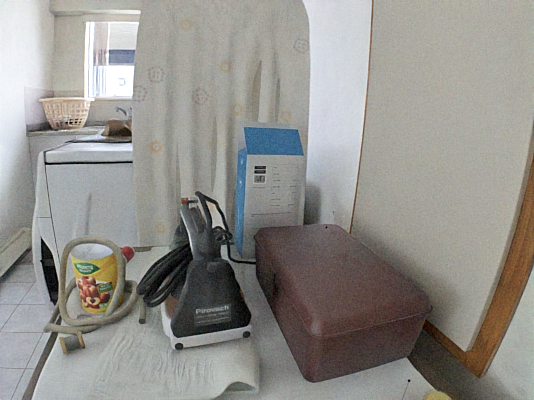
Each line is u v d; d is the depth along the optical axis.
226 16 0.697
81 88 2.605
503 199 0.326
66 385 0.287
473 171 0.371
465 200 0.386
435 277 0.439
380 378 0.340
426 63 0.440
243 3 0.700
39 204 0.721
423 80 0.451
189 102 0.716
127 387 0.300
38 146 2.121
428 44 0.430
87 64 2.628
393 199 0.544
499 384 0.333
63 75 2.515
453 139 0.402
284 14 0.735
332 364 0.328
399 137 0.521
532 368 0.290
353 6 0.681
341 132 0.784
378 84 0.569
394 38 0.508
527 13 0.264
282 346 0.401
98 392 0.285
